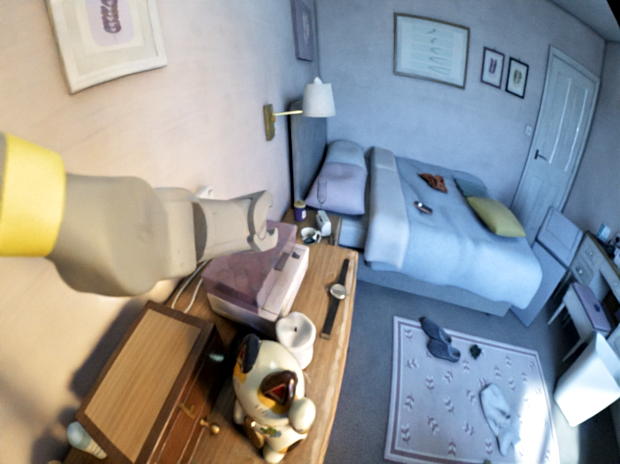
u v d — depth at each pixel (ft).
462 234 3.327
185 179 1.870
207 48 1.693
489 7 2.063
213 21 1.644
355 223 4.606
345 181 4.609
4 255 0.196
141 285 0.410
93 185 0.305
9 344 0.724
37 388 0.873
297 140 4.069
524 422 1.892
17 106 0.584
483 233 3.226
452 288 3.952
